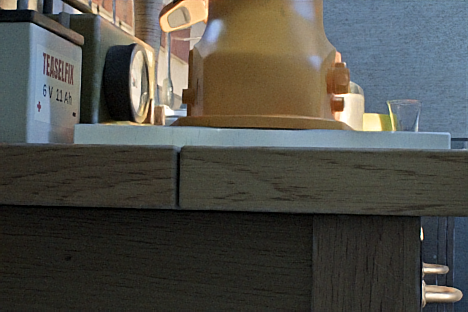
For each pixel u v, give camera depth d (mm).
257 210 687
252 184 687
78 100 889
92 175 712
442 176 661
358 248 710
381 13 3570
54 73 829
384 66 3557
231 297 800
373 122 1707
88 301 825
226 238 804
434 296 970
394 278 703
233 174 691
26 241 839
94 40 1004
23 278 838
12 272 840
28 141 779
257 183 687
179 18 1245
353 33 3587
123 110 1024
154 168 703
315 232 717
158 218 817
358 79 3573
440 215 662
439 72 3516
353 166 674
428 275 2641
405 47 3546
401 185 667
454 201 659
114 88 1013
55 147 719
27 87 780
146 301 814
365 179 672
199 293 806
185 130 763
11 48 784
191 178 697
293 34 821
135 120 1035
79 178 714
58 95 839
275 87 782
